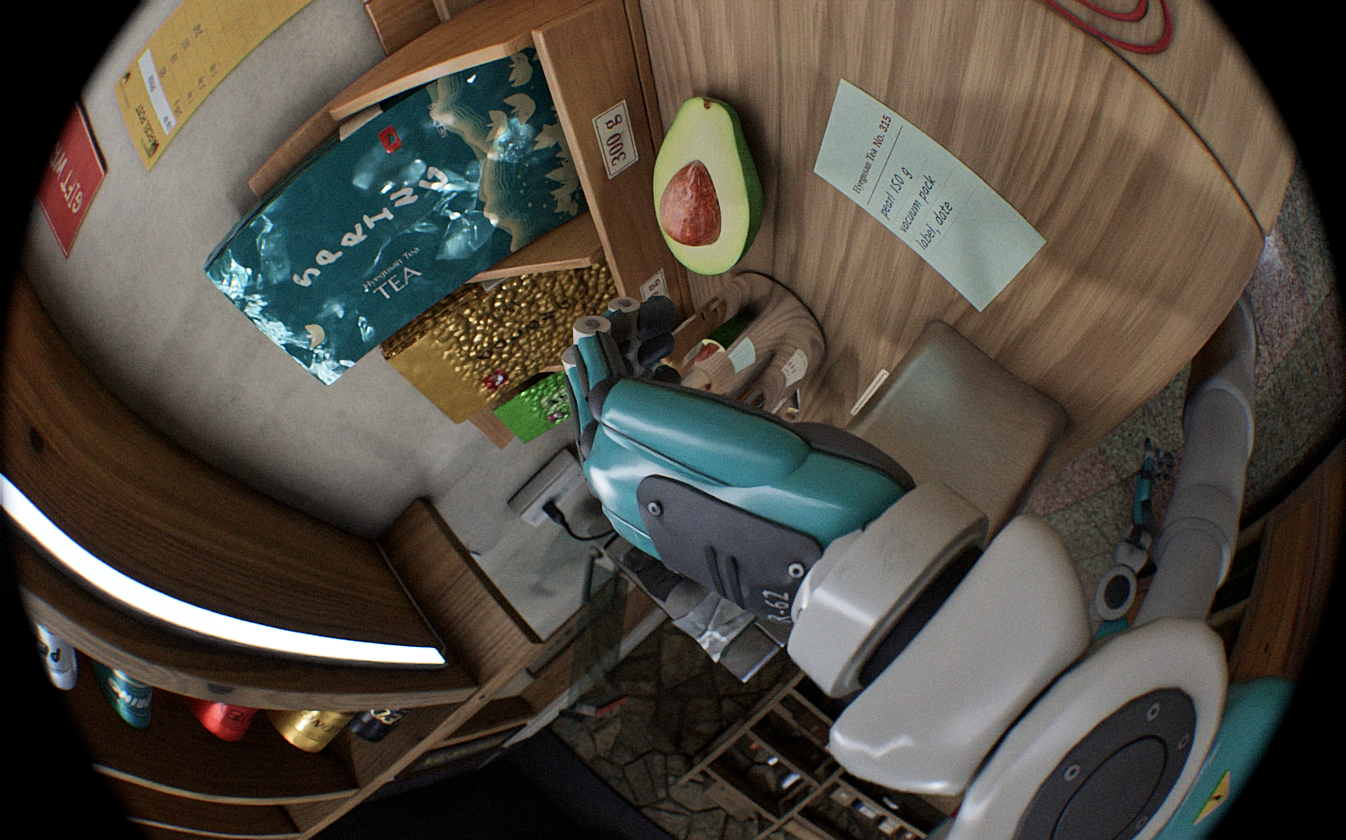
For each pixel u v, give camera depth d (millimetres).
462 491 689
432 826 1554
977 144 154
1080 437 211
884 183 213
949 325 250
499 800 2235
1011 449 212
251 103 178
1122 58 62
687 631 594
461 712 521
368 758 481
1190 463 246
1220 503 183
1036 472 204
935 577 75
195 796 122
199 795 131
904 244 234
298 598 334
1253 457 506
